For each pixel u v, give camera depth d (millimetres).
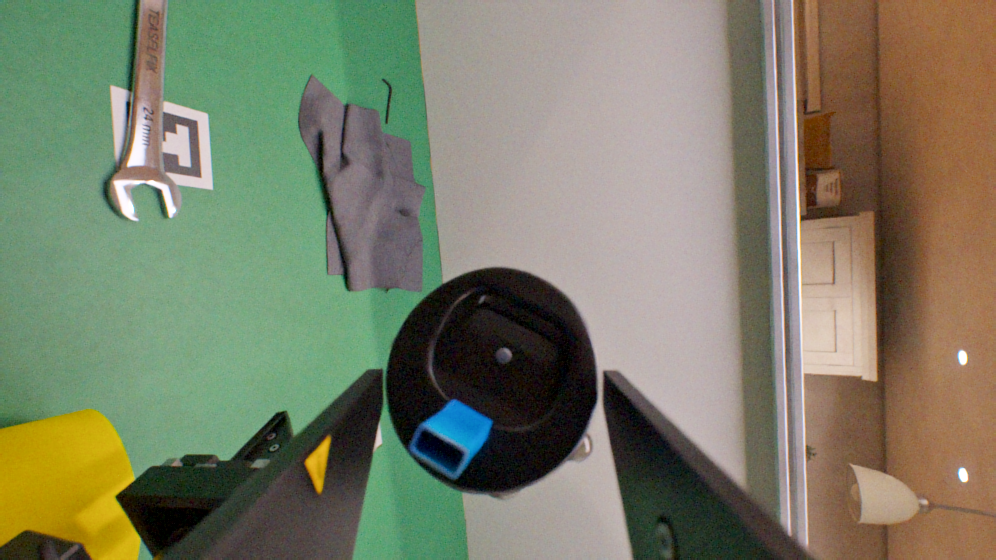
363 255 593
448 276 788
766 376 563
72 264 333
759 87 531
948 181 2072
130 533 262
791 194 504
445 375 130
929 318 2310
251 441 283
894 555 2921
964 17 1891
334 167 557
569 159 655
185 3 415
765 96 506
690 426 615
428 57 755
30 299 312
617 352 654
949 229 2082
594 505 700
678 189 588
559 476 725
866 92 2868
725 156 557
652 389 635
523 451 114
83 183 341
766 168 529
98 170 350
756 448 578
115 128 361
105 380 349
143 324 374
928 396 2359
